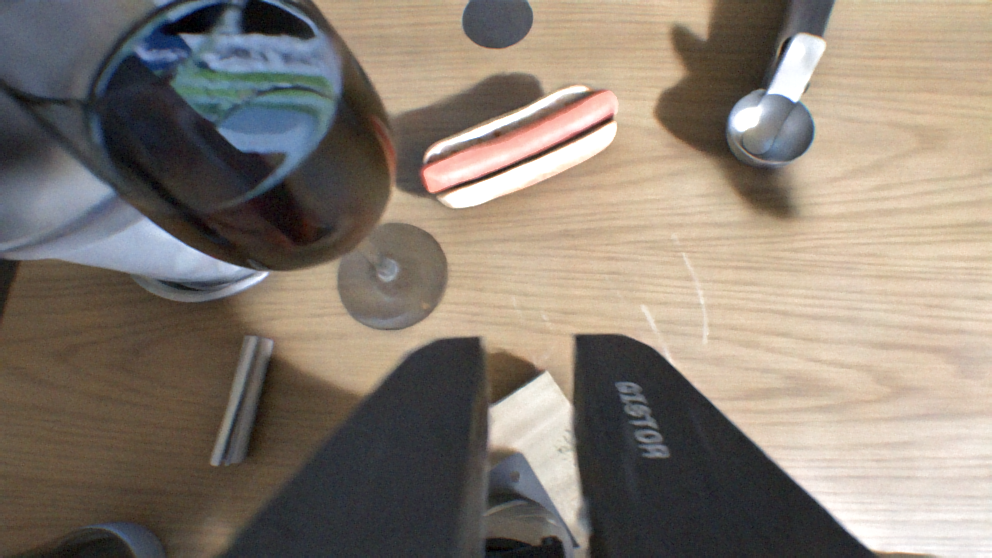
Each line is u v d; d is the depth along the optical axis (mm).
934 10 343
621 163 325
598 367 90
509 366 293
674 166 322
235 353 305
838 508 263
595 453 72
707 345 290
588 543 83
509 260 311
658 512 63
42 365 310
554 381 275
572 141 303
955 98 324
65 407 302
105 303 319
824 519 61
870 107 326
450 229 319
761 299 296
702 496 65
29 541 282
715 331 292
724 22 350
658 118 332
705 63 342
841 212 307
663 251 307
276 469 285
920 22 341
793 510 62
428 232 320
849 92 329
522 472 258
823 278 297
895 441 271
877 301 292
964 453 267
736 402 281
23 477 292
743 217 310
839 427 274
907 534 258
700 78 339
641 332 294
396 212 325
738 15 351
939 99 324
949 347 282
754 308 294
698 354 289
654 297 300
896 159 315
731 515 62
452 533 62
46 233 177
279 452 288
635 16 356
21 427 300
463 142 303
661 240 309
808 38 290
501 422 270
